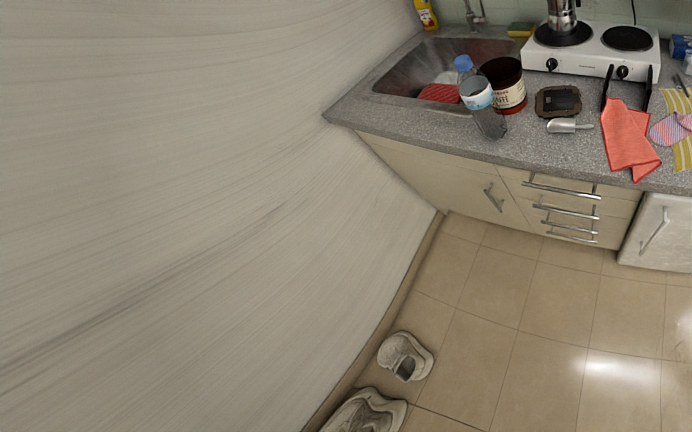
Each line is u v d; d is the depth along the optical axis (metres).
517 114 0.575
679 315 0.937
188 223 0.437
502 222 1.049
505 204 0.839
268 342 0.556
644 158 0.475
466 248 1.138
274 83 0.478
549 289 1.026
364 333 0.754
